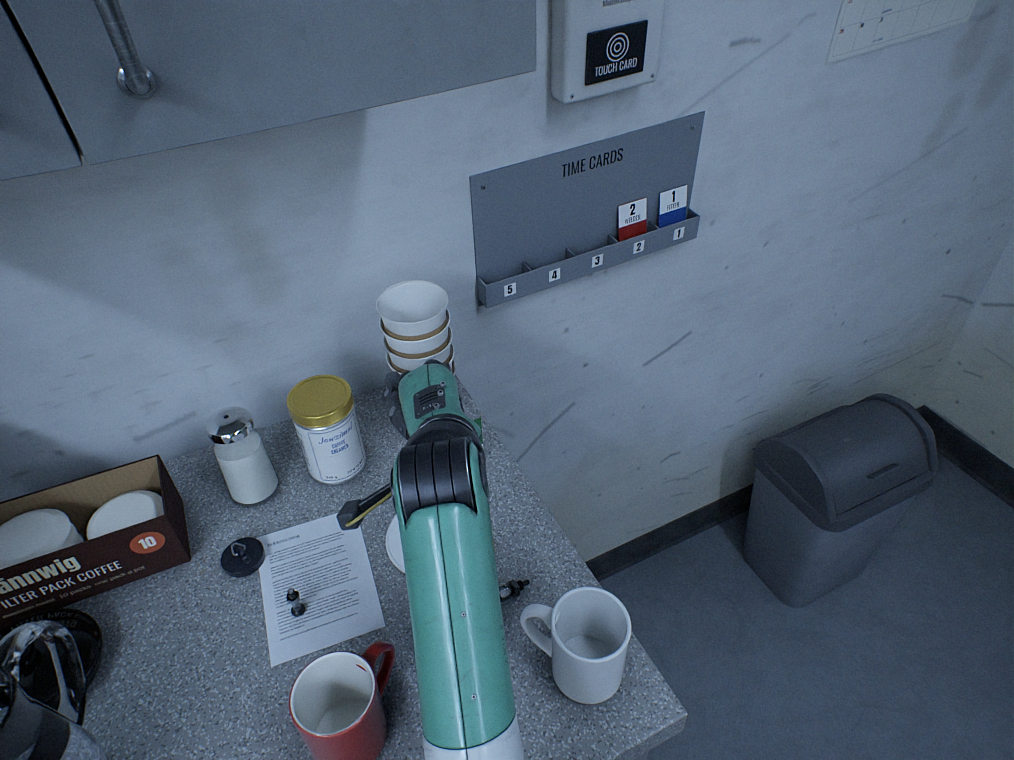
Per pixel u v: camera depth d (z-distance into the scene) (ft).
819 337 5.610
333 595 2.871
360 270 3.382
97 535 2.889
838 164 4.505
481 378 4.176
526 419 4.585
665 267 4.337
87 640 2.671
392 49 1.732
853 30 3.907
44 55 1.454
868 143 4.517
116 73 1.517
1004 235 5.945
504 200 3.507
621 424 5.101
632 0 3.070
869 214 4.958
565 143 3.491
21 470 3.220
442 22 1.749
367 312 3.538
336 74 1.707
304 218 3.109
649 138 3.696
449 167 3.279
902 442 5.297
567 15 2.981
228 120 1.660
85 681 2.594
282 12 1.585
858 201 4.817
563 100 3.206
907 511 6.743
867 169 4.663
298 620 2.800
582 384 4.635
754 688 5.600
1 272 2.721
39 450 3.201
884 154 4.651
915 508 6.765
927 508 6.763
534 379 4.393
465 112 3.161
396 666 2.658
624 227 3.940
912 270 5.638
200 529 3.126
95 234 2.781
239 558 2.965
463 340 3.935
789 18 3.677
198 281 3.065
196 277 3.051
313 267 3.264
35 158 1.543
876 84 4.242
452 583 1.893
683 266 4.407
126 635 2.788
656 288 4.412
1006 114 4.983
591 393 4.734
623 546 6.161
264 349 3.401
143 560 2.905
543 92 3.279
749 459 6.284
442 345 3.083
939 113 4.658
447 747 1.822
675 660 5.767
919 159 4.847
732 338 5.093
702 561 6.404
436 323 2.985
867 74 4.161
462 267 3.640
